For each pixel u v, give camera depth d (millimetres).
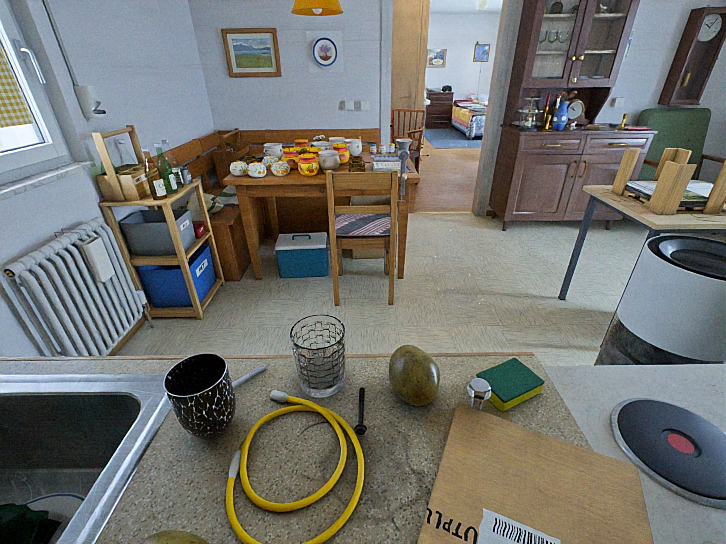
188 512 387
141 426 479
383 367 572
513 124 3167
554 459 430
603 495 393
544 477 411
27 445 580
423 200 4092
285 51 2918
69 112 1632
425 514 377
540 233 3241
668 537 385
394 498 397
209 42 2885
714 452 461
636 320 825
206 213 2243
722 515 403
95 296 1601
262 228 3142
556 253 2889
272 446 454
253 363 584
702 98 3102
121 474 420
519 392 495
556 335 2005
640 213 1603
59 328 1407
